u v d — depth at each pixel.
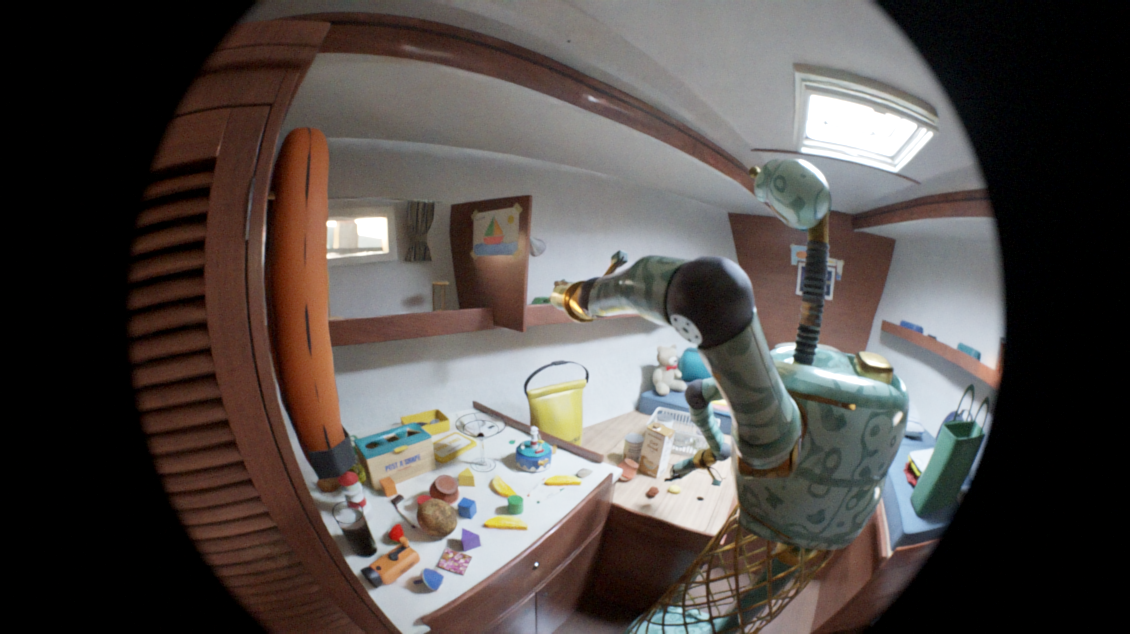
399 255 1.042
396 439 0.789
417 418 1.024
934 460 0.376
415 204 1.009
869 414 0.276
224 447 0.140
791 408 0.268
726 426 1.375
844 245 1.838
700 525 0.815
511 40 0.617
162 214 0.066
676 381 1.655
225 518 0.108
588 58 0.761
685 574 0.561
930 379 0.926
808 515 0.317
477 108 0.813
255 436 0.169
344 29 0.333
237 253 0.152
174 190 0.073
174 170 0.142
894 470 0.650
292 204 0.225
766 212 2.057
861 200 1.397
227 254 0.143
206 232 0.120
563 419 1.099
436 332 0.955
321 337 0.271
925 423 0.849
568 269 1.483
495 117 0.894
